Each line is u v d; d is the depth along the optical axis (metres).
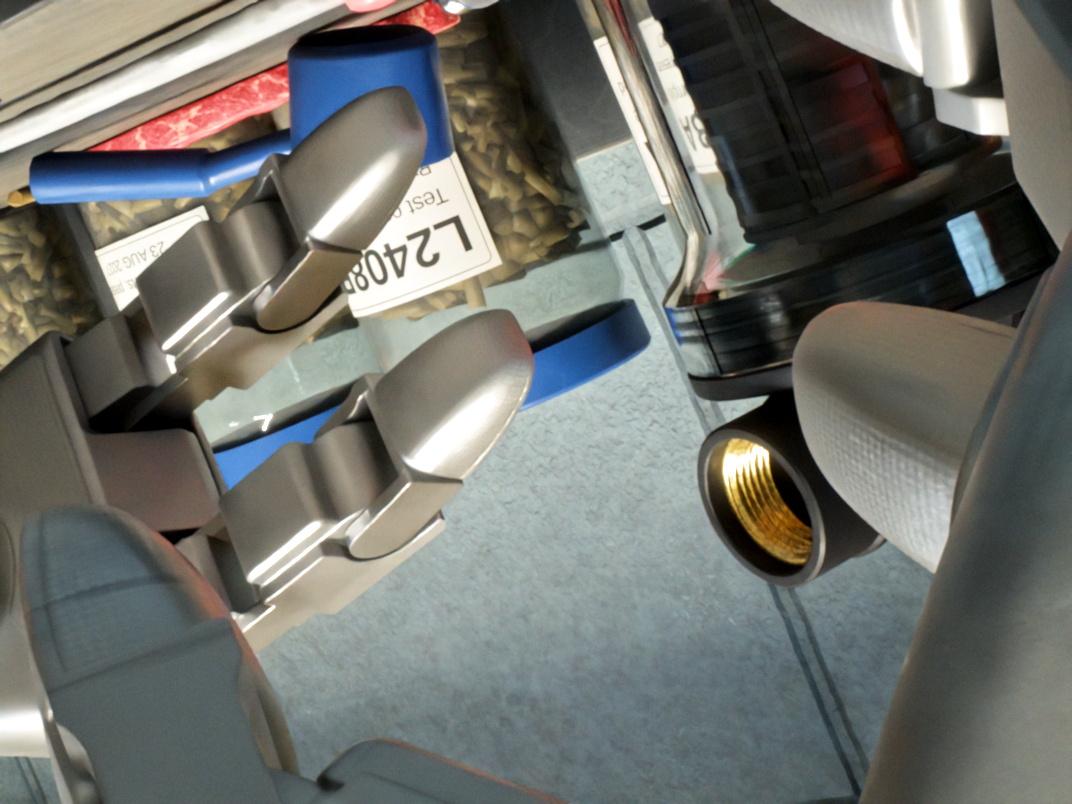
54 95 0.498
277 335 0.574
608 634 1.123
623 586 1.111
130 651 0.192
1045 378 0.145
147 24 0.420
